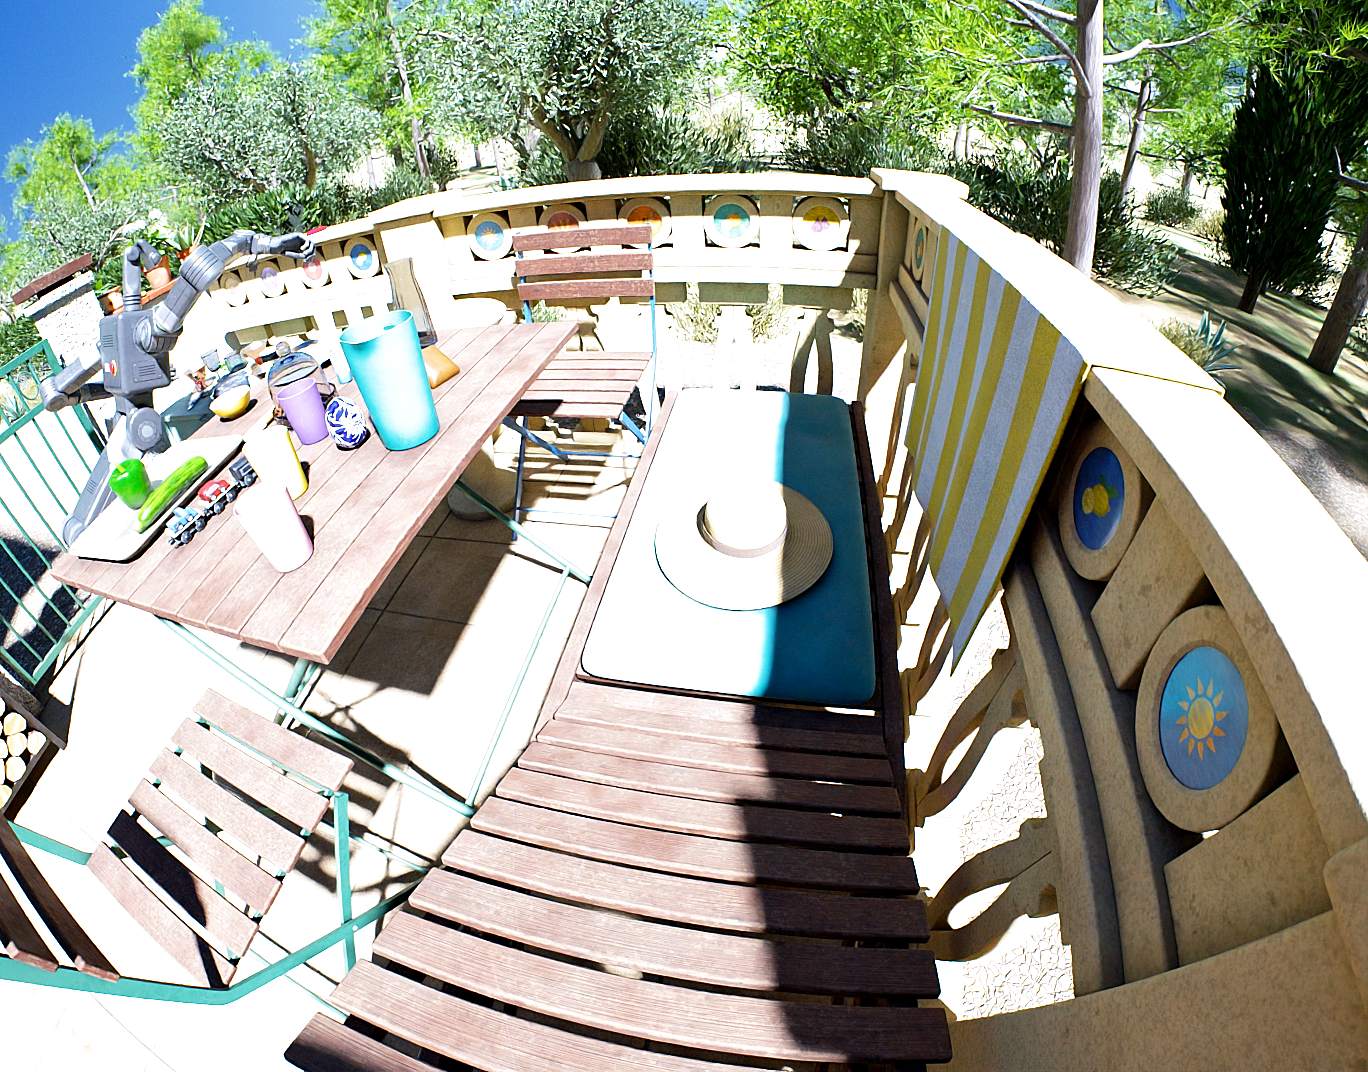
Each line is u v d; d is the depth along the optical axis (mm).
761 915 512
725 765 791
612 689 994
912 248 1277
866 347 1689
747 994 821
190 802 657
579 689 998
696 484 1344
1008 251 711
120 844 587
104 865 556
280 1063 681
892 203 1288
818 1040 362
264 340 1899
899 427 1508
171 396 1845
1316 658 172
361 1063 306
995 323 635
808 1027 376
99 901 860
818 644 970
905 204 1153
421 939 449
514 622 1532
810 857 597
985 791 760
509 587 1634
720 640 995
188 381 1920
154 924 505
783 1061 722
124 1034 640
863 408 1733
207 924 521
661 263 1596
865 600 1049
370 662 1450
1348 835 120
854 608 1024
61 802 1049
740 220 1476
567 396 1494
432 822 1106
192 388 1947
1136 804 326
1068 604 495
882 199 1337
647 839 630
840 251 1483
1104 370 405
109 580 660
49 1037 578
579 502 1913
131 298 1177
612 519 1832
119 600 638
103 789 1102
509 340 1143
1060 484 550
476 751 1238
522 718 1302
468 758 1225
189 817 638
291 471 738
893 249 1373
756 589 1055
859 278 1480
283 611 588
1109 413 386
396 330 715
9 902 280
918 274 1228
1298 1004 104
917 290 1203
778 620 1020
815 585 1078
